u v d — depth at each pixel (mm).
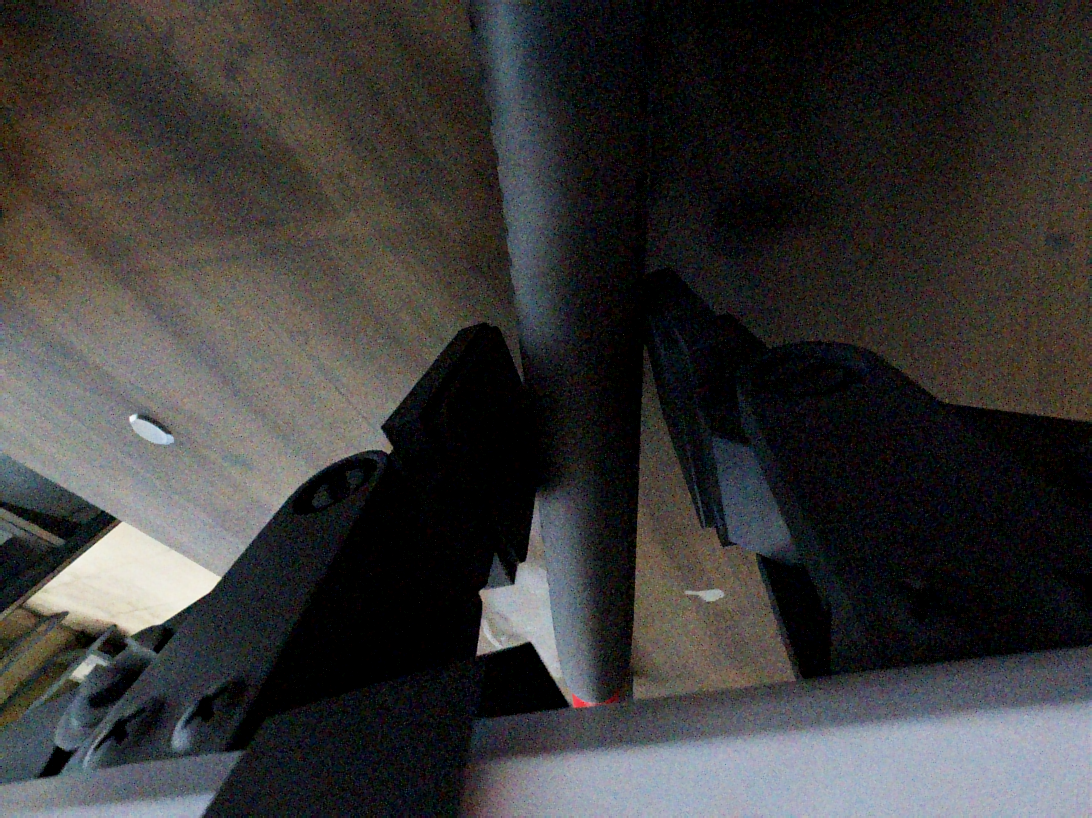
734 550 148
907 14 61
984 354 92
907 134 70
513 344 105
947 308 87
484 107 75
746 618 177
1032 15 60
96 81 80
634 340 64
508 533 60
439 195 85
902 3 60
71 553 1065
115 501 182
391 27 69
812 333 94
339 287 101
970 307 86
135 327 118
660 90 70
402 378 117
